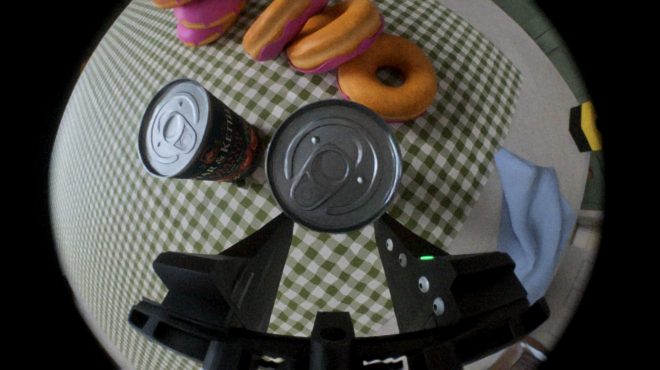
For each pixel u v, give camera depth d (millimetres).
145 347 199
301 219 98
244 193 197
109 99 209
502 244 189
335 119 98
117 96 208
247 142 156
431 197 194
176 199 200
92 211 206
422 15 197
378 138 98
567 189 187
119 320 202
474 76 194
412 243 80
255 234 89
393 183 97
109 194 205
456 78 195
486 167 192
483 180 192
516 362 946
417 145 195
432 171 194
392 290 91
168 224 200
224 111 119
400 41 158
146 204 202
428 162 194
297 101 199
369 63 161
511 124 193
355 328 193
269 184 95
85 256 206
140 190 202
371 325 193
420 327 60
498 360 965
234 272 59
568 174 187
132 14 215
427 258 65
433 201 194
